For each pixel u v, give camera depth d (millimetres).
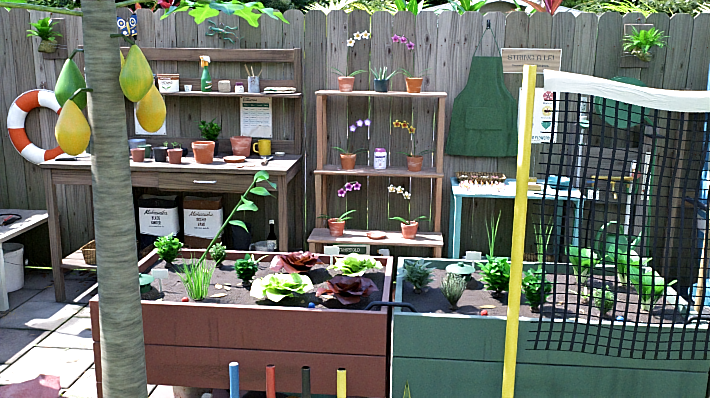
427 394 2192
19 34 4383
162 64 4348
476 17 4115
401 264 2625
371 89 4269
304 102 4325
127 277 1876
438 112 4209
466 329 2130
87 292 4294
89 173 3931
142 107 1867
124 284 1875
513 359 1487
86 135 1719
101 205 1820
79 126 1699
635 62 4076
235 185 3853
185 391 2537
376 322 2151
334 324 2165
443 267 2692
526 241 4404
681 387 2112
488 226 4402
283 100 4344
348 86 4078
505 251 4429
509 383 1499
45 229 4676
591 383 2135
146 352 2246
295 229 4452
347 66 4251
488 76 4149
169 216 4315
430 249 4472
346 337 2172
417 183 4378
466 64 4183
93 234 4583
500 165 4306
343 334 2170
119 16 4302
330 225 3974
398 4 5857
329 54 4243
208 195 4518
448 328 2135
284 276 2365
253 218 4529
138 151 3973
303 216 4495
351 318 2155
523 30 4109
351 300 2236
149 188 4545
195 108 4395
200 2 2282
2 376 3205
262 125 4373
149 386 3133
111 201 1817
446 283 2261
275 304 2298
